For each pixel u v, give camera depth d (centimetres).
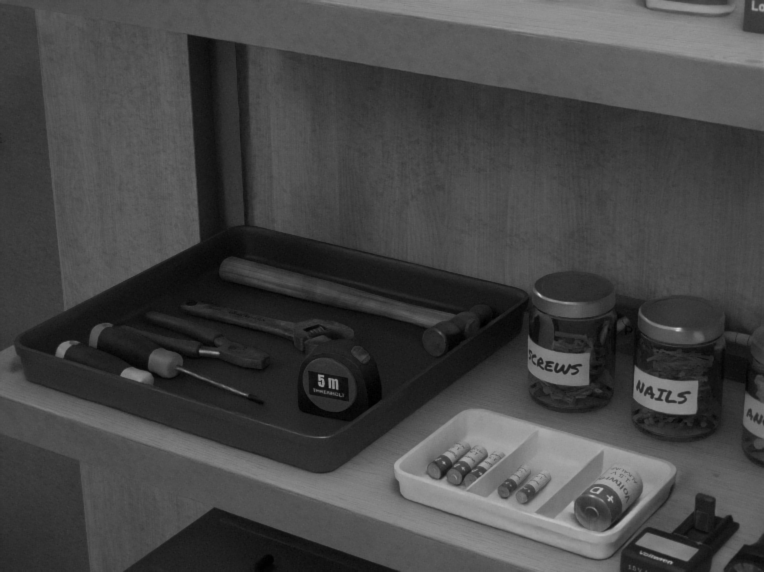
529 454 147.4
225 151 192.5
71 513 236.6
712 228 163.5
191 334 170.5
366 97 180.9
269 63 186.6
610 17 119.3
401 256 185.6
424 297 178.6
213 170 193.7
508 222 176.3
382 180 183.5
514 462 145.2
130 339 164.0
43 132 213.7
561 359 153.7
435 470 144.3
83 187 209.4
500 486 141.6
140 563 180.9
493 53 118.2
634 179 166.4
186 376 163.7
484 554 134.8
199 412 150.9
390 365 165.2
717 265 164.6
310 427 153.9
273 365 165.6
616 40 113.8
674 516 139.4
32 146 215.6
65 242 214.6
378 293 181.1
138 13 135.1
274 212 193.6
